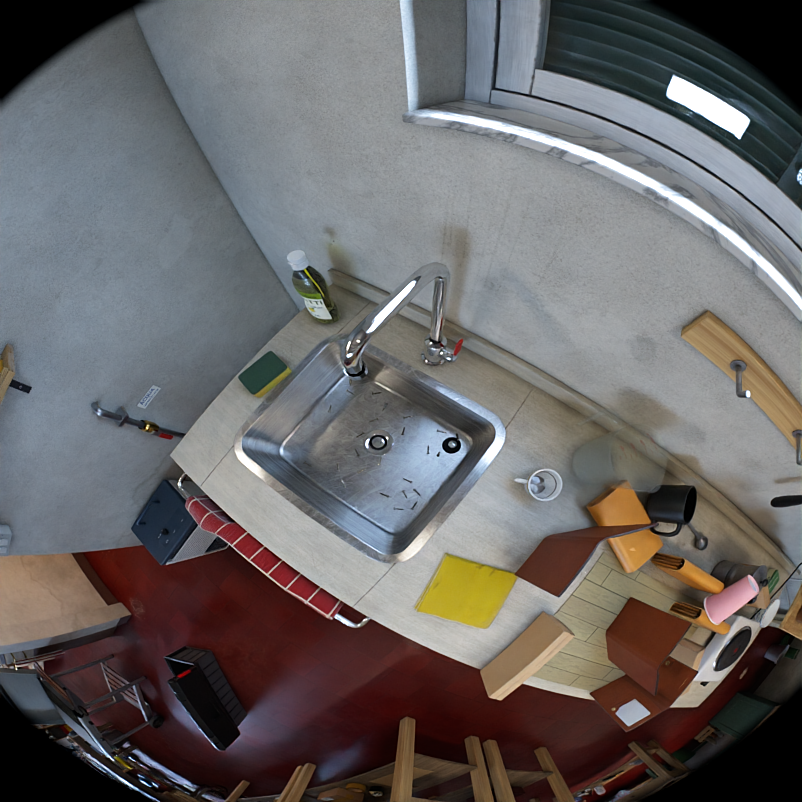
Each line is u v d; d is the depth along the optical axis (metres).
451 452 0.686
